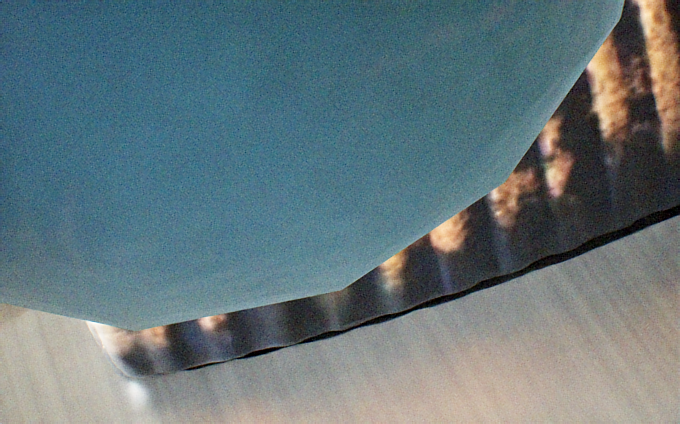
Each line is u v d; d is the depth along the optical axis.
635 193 0.131
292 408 0.129
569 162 0.126
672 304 0.129
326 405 0.129
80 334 0.140
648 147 0.128
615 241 0.134
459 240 0.128
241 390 0.132
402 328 0.133
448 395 0.127
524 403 0.125
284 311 0.129
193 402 0.132
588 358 0.127
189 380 0.133
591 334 0.128
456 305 0.133
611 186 0.129
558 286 0.132
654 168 0.130
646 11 0.120
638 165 0.129
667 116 0.126
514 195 0.126
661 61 0.123
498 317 0.131
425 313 0.133
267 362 0.133
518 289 0.133
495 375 0.127
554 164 0.126
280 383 0.131
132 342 0.130
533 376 0.126
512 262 0.132
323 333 0.134
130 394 0.134
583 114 0.124
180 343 0.130
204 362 0.133
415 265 0.129
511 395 0.126
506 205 0.127
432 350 0.130
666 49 0.122
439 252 0.128
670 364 0.125
